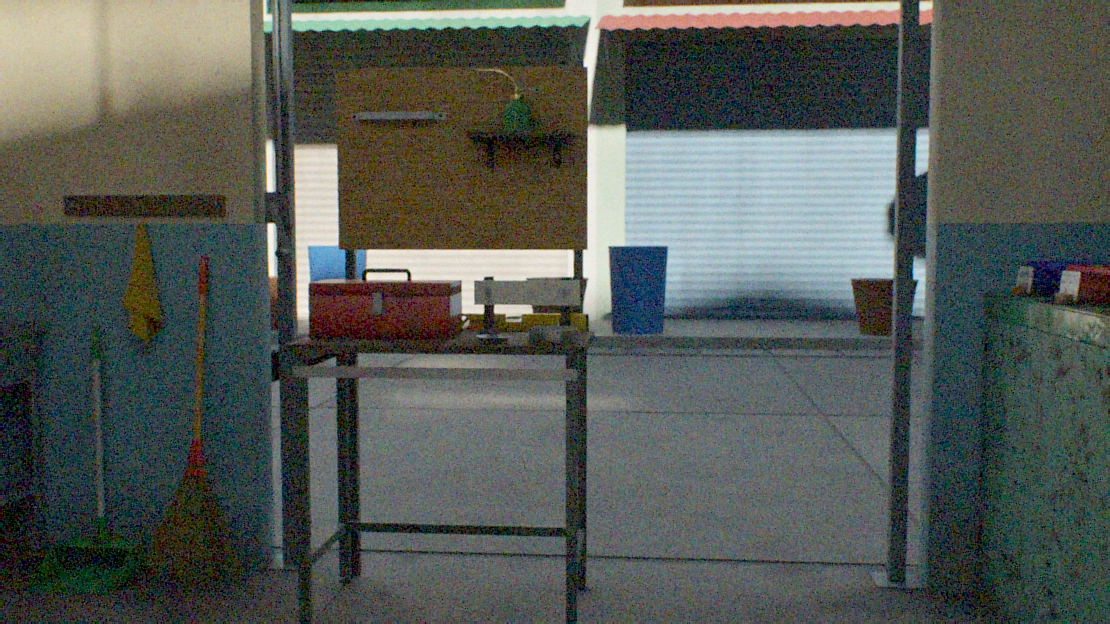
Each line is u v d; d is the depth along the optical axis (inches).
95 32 133.20
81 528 138.27
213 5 131.57
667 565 138.33
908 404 129.29
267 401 137.98
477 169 128.03
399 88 128.18
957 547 128.07
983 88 123.89
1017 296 116.52
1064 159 123.65
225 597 126.47
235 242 133.54
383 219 129.54
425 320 117.99
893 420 129.66
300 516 115.86
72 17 133.33
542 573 135.16
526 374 112.23
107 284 135.50
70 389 137.00
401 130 128.53
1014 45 123.22
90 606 123.49
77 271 135.74
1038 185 124.13
